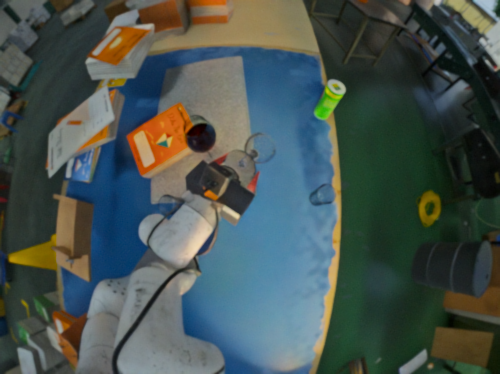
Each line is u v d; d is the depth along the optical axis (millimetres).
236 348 481
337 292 1203
